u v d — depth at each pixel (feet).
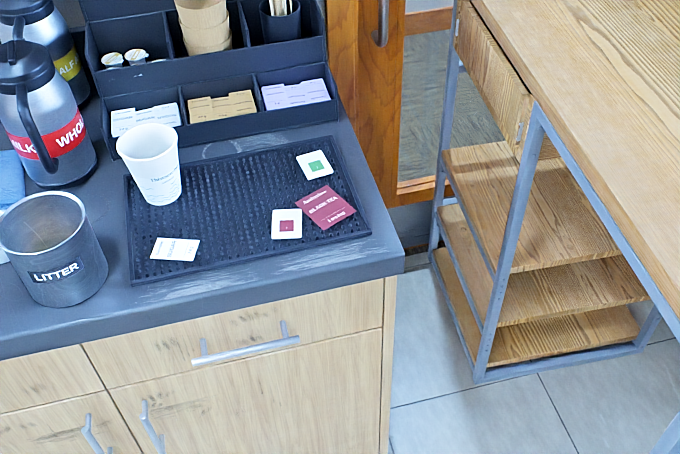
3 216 2.934
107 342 3.280
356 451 4.894
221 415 4.048
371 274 3.301
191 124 3.711
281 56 3.862
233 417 4.101
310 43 3.848
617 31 4.107
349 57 4.887
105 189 3.605
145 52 3.907
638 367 6.164
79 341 3.108
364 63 5.321
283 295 3.245
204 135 3.784
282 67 3.916
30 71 3.134
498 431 5.771
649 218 3.035
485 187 5.594
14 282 3.181
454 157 5.860
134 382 3.578
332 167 3.664
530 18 4.234
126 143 3.343
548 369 6.140
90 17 3.775
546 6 4.330
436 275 6.953
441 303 6.708
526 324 6.262
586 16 4.235
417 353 6.319
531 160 4.100
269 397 4.038
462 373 6.163
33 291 2.999
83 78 4.032
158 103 3.861
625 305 6.383
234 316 3.385
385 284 3.503
